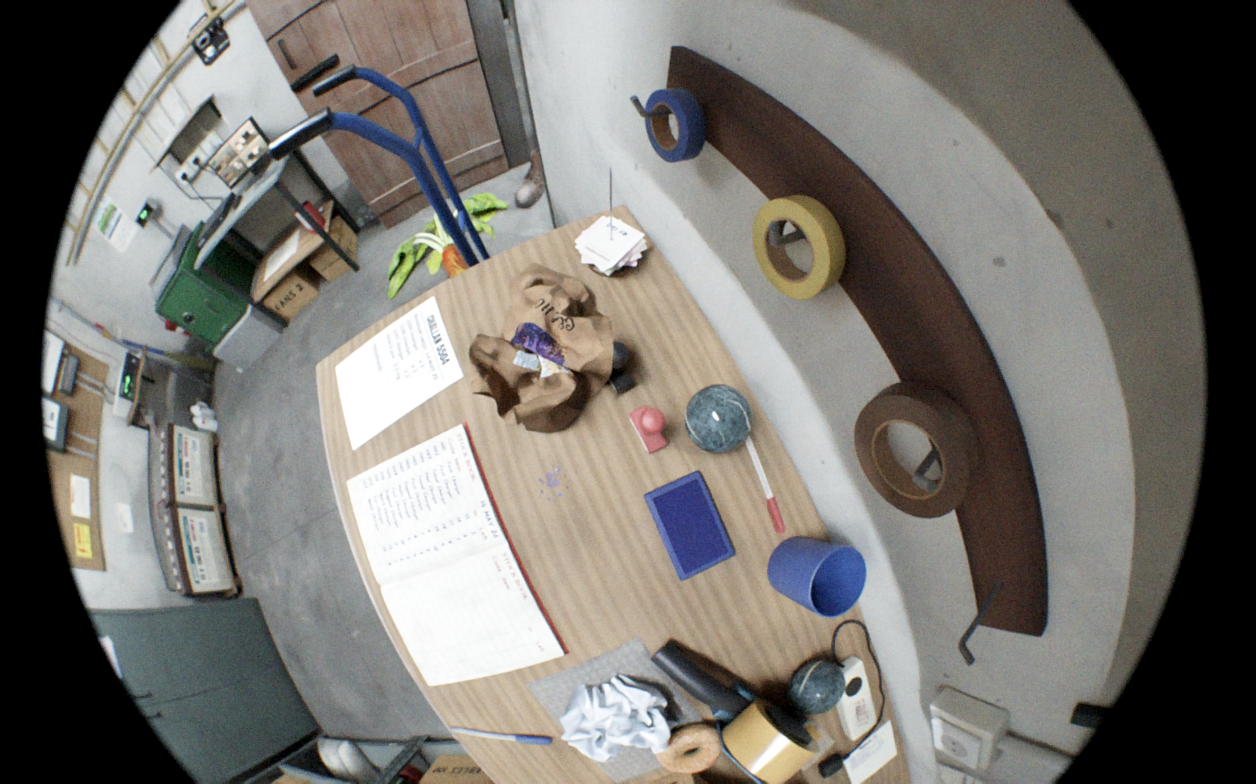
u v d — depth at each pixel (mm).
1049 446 73
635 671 293
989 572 109
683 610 319
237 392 1152
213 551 690
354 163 1007
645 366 404
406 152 307
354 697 730
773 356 334
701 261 380
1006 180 60
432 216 1498
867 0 56
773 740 165
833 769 196
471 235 818
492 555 323
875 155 125
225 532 873
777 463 372
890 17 55
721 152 226
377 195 1246
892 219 128
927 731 155
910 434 189
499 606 305
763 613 316
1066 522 56
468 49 825
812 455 335
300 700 608
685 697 281
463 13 656
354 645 837
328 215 1147
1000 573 99
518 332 340
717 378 402
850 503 291
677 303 432
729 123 197
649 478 365
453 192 660
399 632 288
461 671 272
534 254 453
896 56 71
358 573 955
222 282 745
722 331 416
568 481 361
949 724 96
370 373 391
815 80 124
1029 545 78
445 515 333
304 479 1052
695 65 182
